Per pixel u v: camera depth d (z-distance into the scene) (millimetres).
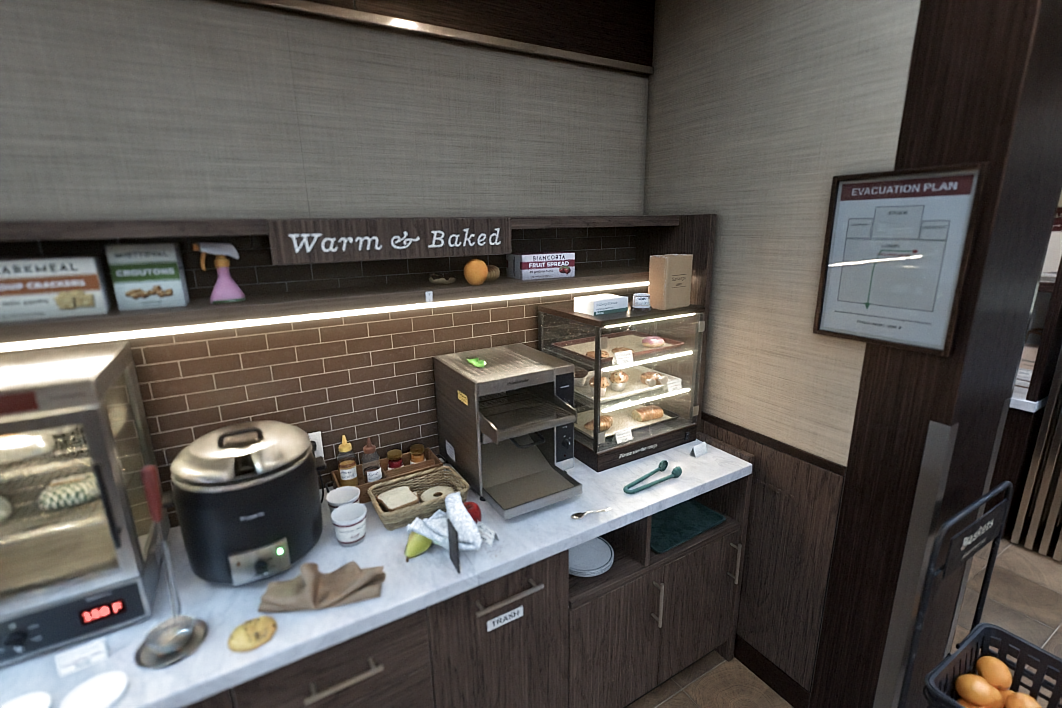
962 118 1174
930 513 1345
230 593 1182
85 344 1262
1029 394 2527
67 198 1201
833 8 1380
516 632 1380
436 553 1312
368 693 1180
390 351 1672
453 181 1677
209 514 1121
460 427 1591
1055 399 2455
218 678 965
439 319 1737
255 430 1198
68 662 975
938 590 1509
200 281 1359
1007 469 2645
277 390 1516
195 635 1058
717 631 1924
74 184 1202
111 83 1198
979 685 1346
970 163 1173
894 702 1510
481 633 1315
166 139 1272
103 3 1163
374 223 1322
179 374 1379
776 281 1641
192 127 1294
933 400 1304
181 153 1293
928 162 1242
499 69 1678
